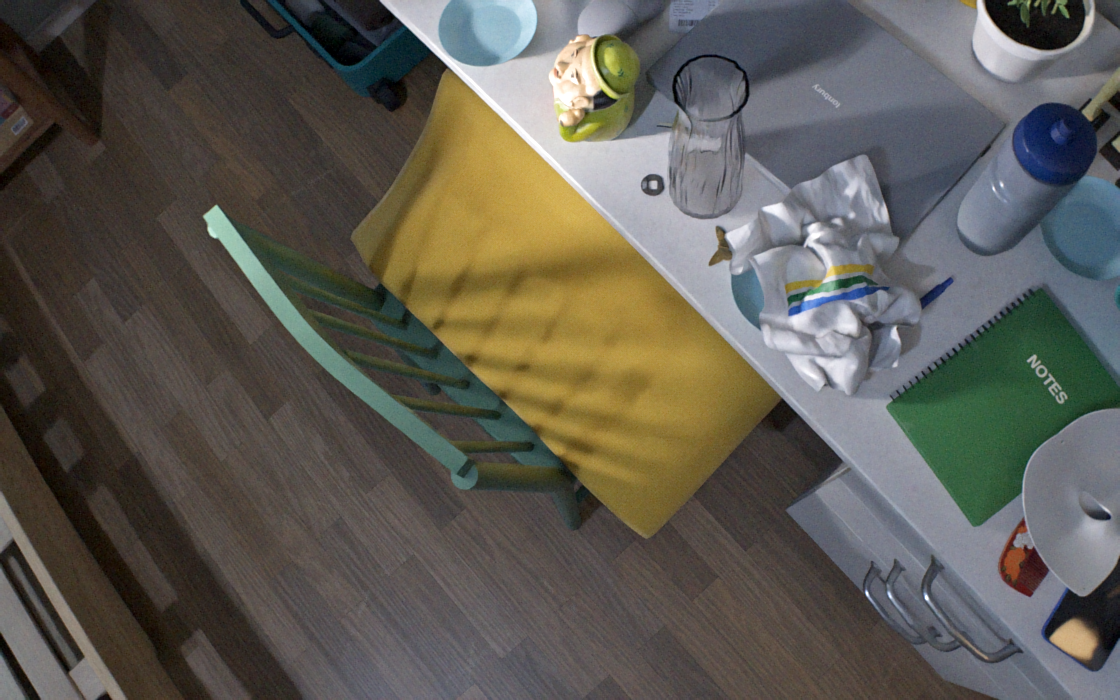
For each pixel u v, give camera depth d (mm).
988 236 829
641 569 1577
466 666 1576
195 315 1819
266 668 1622
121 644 1383
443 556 1630
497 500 1642
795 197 882
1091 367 833
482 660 1575
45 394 1828
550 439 1161
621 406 1147
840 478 1035
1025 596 802
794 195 882
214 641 1647
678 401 1129
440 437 777
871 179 873
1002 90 928
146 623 1674
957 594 958
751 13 965
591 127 933
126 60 2015
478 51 1021
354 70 1733
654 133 970
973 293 880
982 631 980
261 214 1855
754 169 944
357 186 1838
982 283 881
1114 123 901
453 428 1686
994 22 856
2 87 1809
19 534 1370
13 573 1578
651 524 1156
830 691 1481
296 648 1624
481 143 1226
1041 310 854
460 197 1234
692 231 937
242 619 1651
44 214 1942
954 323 876
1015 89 926
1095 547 783
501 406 1214
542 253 1204
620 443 1134
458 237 1234
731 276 897
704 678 1516
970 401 843
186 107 1952
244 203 1867
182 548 1701
